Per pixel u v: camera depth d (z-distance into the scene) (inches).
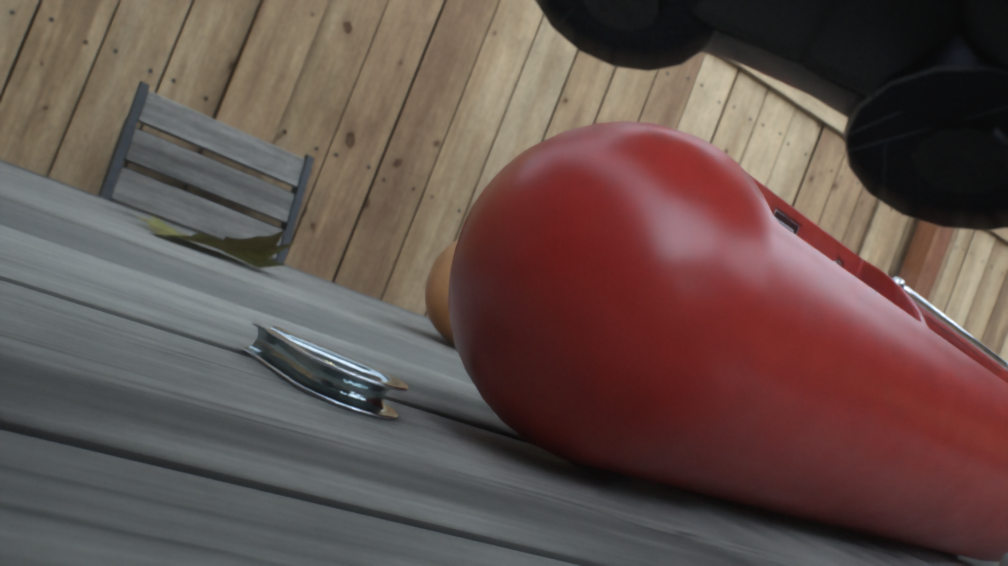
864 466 8.99
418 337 18.00
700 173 7.07
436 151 96.02
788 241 7.38
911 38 2.31
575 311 6.72
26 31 76.81
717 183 7.07
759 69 2.68
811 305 7.48
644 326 6.62
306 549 3.39
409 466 5.66
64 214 14.18
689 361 6.74
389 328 17.31
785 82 2.85
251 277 16.47
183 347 6.72
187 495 3.47
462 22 95.20
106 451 3.82
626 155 7.09
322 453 5.10
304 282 22.08
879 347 8.44
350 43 90.00
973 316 142.80
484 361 7.34
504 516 5.31
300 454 4.88
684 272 6.65
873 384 8.40
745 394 7.13
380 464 5.39
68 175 79.97
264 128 86.62
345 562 3.42
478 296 7.23
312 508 3.93
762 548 8.01
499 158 99.71
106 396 4.50
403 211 95.29
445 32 94.48
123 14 80.09
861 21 2.32
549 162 7.26
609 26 2.58
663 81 108.35
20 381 4.18
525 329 6.91
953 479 10.41
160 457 3.94
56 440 3.72
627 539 6.05
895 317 8.90
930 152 2.45
